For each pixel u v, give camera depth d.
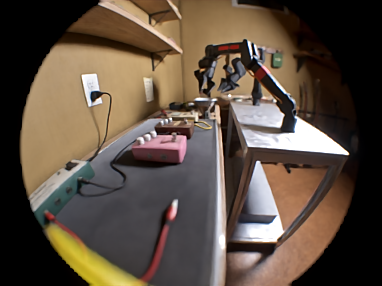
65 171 0.185
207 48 0.596
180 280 0.090
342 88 1.071
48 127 0.242
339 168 0.311
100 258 0.100
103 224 0.141
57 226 0.120
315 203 0.406
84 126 0.370
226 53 0.551
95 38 0.328
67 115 0.301
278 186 1.180
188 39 1.308
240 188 0.448
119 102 0.536
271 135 0.427
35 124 0.201
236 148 1.446
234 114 0.749
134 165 0.265
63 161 0.296
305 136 0.412
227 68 0.618
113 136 0.519
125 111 0.585
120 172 0.243
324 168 1.312
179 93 1.474
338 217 0.675
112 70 0.459
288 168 1.356
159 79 0.919
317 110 1.191
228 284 0.514
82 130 0.364
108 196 0.186
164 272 0.097
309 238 0.638
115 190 0.199
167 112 0.844
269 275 0.508
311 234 0.660
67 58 0.253
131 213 0.161
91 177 0.219
